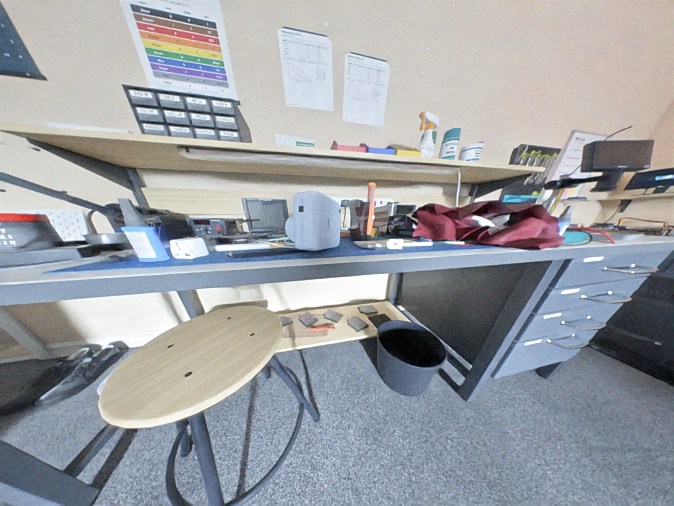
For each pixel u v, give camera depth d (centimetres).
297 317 96.2
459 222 35.4
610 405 61.8
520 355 52.5
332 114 69.9
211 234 56.4
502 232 30.1
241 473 45.9
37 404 60.8
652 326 75.3
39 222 27.2
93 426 56.8
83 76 52.4
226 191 69.9
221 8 52.6
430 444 51.5
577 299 45.1
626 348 82.3
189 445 49.4
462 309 64.4
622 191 121.8
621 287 47.9
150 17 50.3
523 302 43.2
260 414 59.9
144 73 54.7
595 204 127.6
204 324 40.9
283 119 67.1
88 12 48.0
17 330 76.6
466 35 68.5
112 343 89.3
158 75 55.3
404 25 63.3
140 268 19.1
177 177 67.5
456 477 44.9
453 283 67.2
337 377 73.8
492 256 26.5
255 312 46.1
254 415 59.6
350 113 71.0
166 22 51.3
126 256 21.7
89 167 49.2
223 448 51.0
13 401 61.2
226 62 57.3
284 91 63.8
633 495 41.7
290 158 49.9
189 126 42.3
